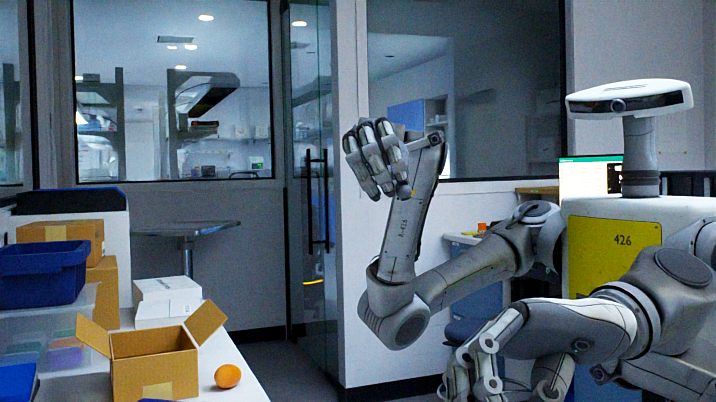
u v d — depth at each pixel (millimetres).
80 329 1093
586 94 1093
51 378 1231
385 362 3451
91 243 1603
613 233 1056
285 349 4495
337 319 3470
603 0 3968
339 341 3448
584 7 3915
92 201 1923
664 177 1188
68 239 1588
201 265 4550
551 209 1269
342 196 3352
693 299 535
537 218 1253
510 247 1217
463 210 3619
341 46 3342
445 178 3640
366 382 3412
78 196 1909
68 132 4001
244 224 4659
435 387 3557
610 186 2857
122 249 1916
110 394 1134
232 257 4630
